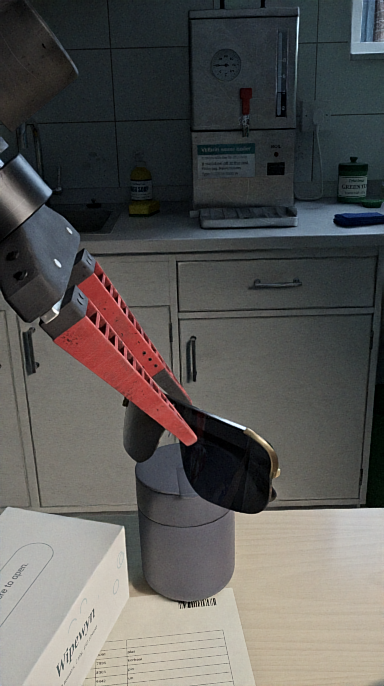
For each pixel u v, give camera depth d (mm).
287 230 1575
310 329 1636
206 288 1595
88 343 382
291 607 588
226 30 1612
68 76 368
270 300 1608
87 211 1931
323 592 605
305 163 2035
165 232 1591
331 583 616
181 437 439
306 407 1712
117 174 2040
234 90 1661
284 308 1615
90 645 525
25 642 456
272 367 1671
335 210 1820
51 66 355
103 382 1681
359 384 1691
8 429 1726
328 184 2049
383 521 702
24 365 1661
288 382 1686
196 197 1754
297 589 609
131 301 1605
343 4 1879
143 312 1615
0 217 367
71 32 1897
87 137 2000
